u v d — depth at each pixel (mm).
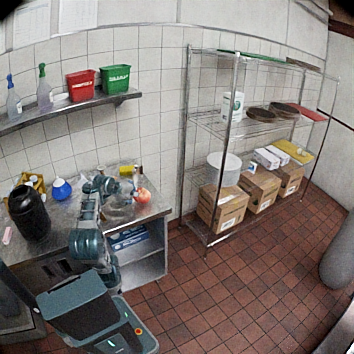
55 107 937
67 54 935
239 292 1746
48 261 980
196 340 1409
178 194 2055
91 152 1381
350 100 2054
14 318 1241
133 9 950
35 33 739
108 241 1457
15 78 830
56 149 1228
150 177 1772
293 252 2069
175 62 1315
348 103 2100
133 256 1422
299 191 2875
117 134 1418
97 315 581
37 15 671
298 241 2182
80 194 1264
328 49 1987
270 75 1803
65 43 887
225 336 1429
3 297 1334
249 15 1305
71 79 885
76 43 923
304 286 1741
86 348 630
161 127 1564
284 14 1421
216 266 1961
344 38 1672
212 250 2108
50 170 1276
